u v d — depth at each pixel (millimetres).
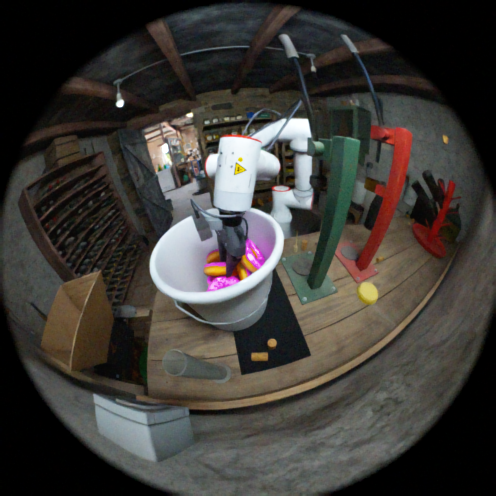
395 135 182
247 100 1552
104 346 305
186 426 81
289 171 2236
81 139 694
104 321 346
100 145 1142
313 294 477
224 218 294
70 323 294
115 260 1408
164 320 463
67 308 311
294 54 110
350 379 203
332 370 262
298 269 560
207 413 232
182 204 3541
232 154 213
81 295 356
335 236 333
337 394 161
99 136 1047
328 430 61
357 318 387
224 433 108
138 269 1928
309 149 258
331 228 314
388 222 347
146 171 1856
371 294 148
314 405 159
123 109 807
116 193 1478
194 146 6774
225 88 1309
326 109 1691
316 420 96
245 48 386
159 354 367
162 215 2406
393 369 107
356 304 424
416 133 524
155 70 401
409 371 69
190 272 440
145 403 89
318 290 485
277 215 931
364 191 1498
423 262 463
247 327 415
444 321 80
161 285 227
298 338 382
